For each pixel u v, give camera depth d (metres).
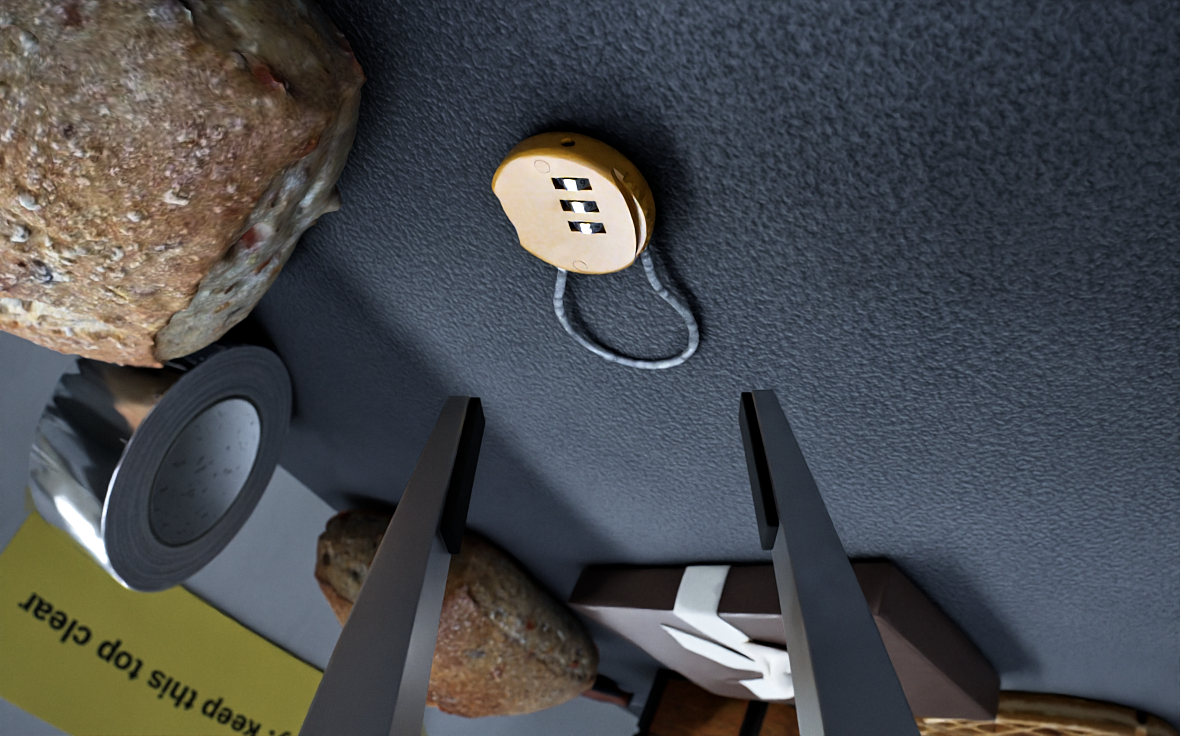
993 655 0.268
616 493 0.275
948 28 0.095
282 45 0.112
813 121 0.119
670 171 0.141
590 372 0.212
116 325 0.137
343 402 0.320
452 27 0.132
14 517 0.363
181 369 0.239
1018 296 0.128
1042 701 0.279
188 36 0.097
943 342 0.146
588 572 0.355
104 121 0.095
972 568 0.216
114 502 0.218
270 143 0.113
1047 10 0.085
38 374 0.388
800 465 0.110
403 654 0.083
